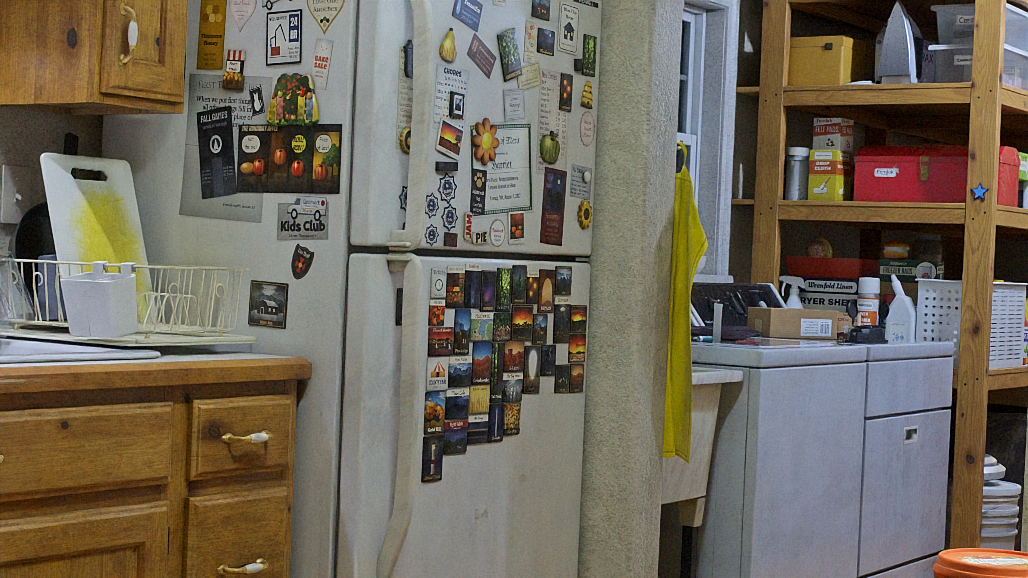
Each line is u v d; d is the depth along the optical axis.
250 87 3.404
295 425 3.334
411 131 3.259
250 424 3.177
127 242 3.465
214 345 3.452
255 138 3.393
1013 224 5.690
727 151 5.997
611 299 3.871
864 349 4.962
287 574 3.310
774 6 5.937
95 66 3.256
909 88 5.671
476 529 3.562
